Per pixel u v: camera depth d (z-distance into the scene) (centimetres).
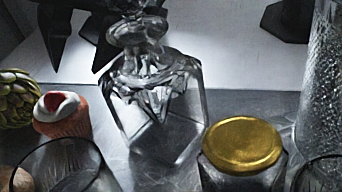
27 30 117.8
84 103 42.6
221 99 46.3
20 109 43.5
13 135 47.0
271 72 55.4
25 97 43.6
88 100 50.8
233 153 25.8
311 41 26.8
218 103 45.8
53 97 40.6
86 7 33.4
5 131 48.0
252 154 25.4
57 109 40.1
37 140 45.5
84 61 67.2
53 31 32.1
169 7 81.1
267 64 57.2
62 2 31.6
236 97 46.2
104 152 41.9
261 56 59.4
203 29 70.1
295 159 36.1
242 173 24.7
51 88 54.8
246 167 24.6
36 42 77.2
